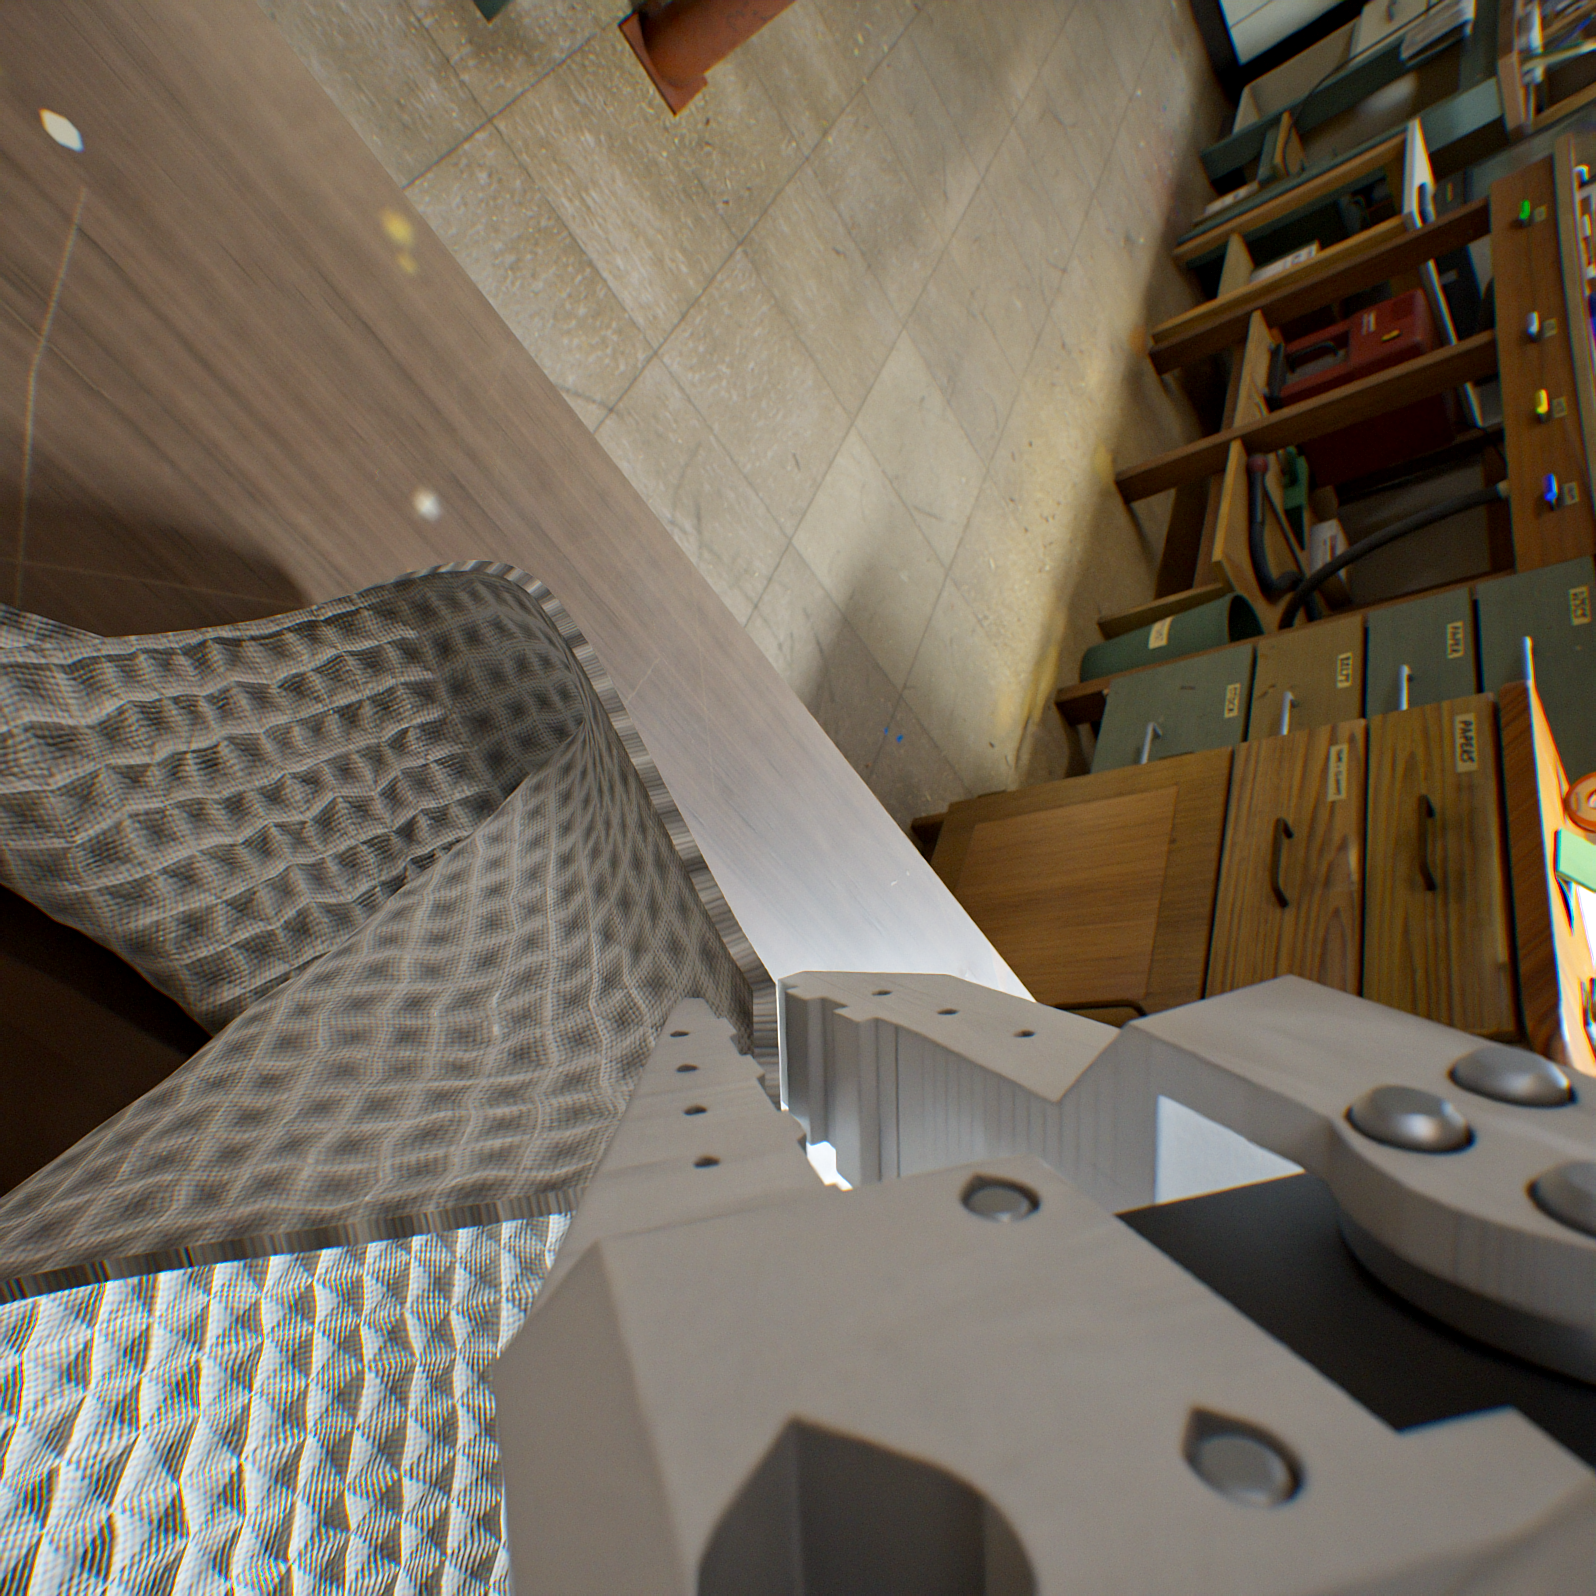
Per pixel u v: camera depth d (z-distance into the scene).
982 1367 0.052
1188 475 2.555
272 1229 0.123
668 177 1.554
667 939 0.146
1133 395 2.835
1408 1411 0.054
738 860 0.297
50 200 0.196
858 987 0.125
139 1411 0.171
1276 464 2.659
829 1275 0.059
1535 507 1.774
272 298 0.223
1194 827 1.364
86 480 0.191
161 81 0.215
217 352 0.213
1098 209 2.883
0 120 0.193
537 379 0.273
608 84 1.492
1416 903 1.127
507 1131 0.137
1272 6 3.849
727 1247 0.062
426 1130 0.139
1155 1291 0.057
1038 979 1.340
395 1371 0.194
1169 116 3.542
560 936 0.173
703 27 1.508
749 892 0.298
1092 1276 0.058
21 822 0.159
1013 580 2.143
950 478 2.022
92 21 0.208
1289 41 4.335
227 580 0.206
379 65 1.210
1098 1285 0.057
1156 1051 0.078
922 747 1.791
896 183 2.064
